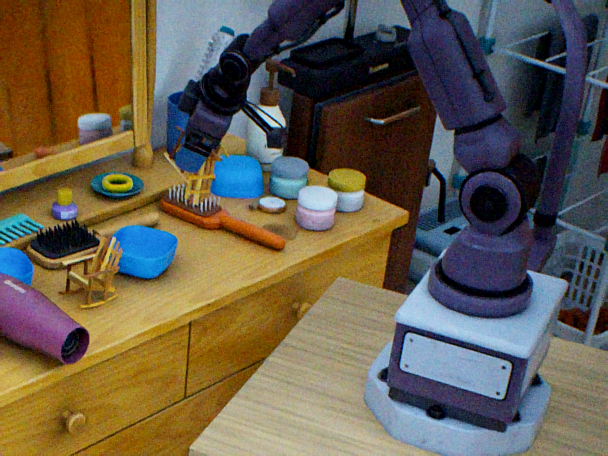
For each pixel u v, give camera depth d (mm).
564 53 2982
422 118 2658
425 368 1626
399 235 2799
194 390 2061
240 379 2139
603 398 1794
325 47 2532
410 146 2673
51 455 1882
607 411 1768
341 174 2225
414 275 2958
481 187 1540
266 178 2326
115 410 1941
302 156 2517
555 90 3226
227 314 2033
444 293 1615
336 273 2202
